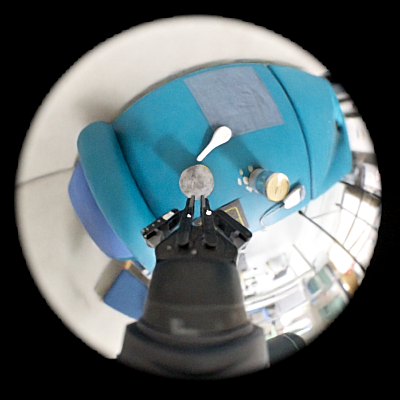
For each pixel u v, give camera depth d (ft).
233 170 1.002
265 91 0.632
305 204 1.039
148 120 0.869
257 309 4.061
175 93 0.750
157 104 0.800
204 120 0.854
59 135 0.505
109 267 1.766
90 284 1.035
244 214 1.144
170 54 0.486
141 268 2.190
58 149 0.669
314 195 0.984
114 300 1.182
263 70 0.493
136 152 0.999
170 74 0.886
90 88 0.369
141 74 0.671
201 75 0.642
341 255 2.142
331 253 3.325
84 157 0.560
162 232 0.376
